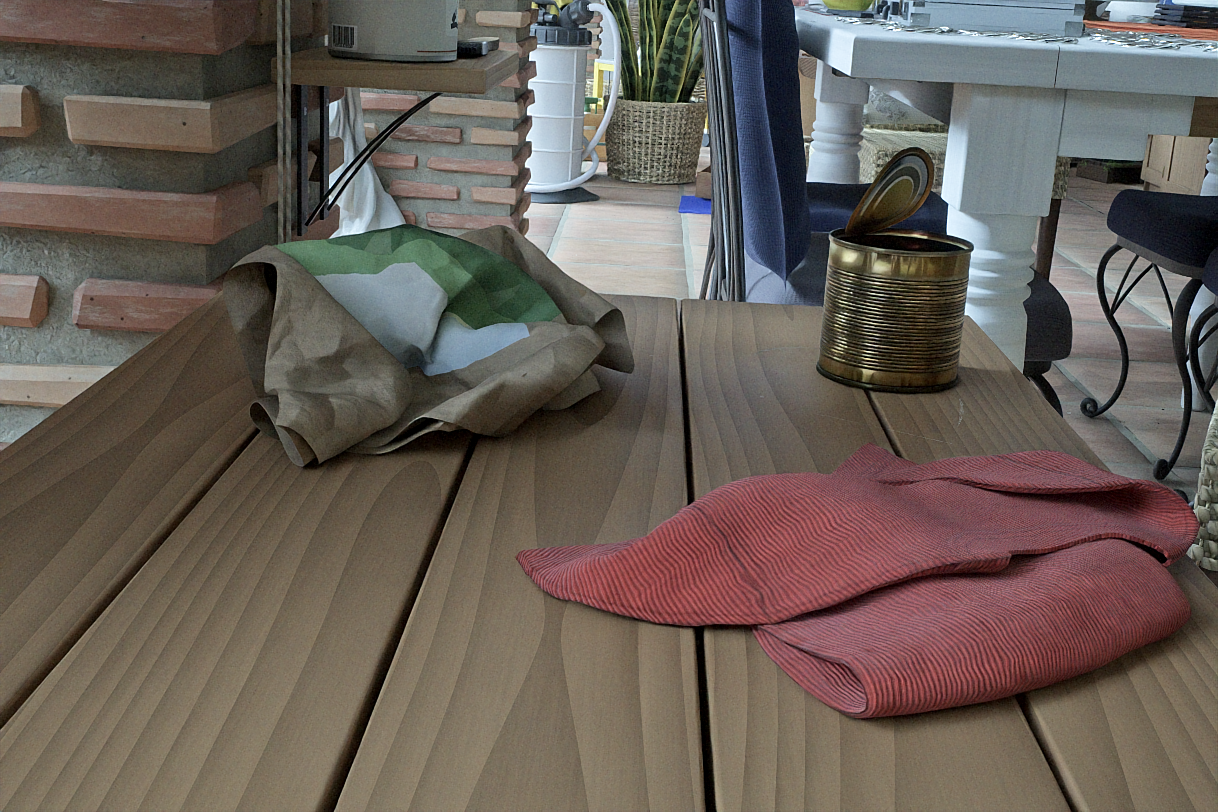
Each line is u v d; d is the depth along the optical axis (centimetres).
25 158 108.4
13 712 45.2
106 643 49.0
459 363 75.8
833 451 73.3
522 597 54.4
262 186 120.3
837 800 42.0
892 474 67.8
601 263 441.5
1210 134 176.7
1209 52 157.2
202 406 75.0
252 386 79.0
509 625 52.0
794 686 48.7
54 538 57.4
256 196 116.6
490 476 67.1
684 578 52.6
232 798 40.5
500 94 349.4
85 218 107.9
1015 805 42.2
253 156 121.6
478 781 42.0
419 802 40.8
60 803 39.8
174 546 57.3
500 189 353.8
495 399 69.5
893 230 89.8
